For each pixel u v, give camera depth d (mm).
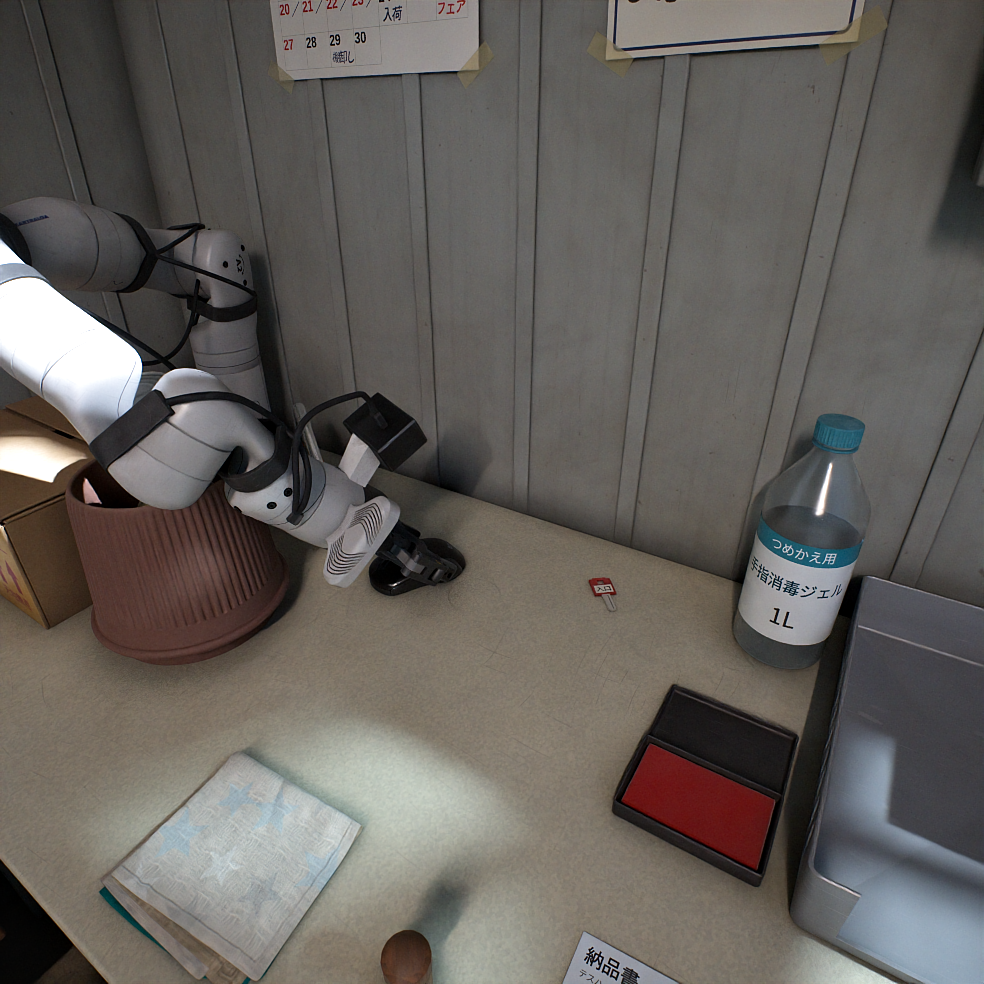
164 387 438
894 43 466
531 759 516
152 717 555
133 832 462
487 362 801
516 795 488
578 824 467
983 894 411
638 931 402
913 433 574
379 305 857
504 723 548
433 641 638
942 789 480
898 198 506
